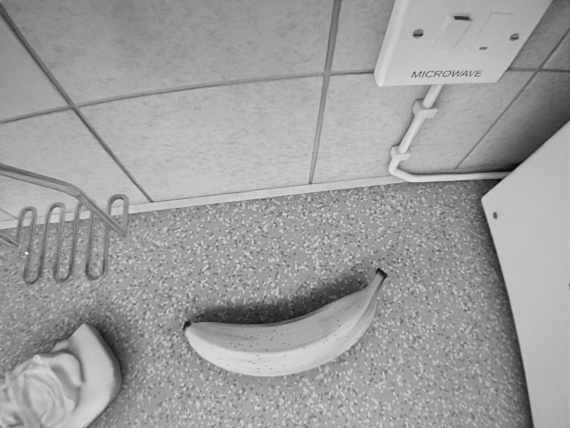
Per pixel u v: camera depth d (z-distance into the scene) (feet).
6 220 1.043
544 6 0.474
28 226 1.058
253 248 1.040
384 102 0.751
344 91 0.703
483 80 0.656
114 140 0.750
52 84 0.560
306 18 0.523
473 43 0.557
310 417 0.866
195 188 1.027
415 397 0.881
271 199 1.098
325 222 1.071
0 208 0.969
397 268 1.018
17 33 0.448
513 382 0.884
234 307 0.976
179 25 0.502
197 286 0.996
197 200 1.083
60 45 0.487
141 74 0.584
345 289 0.996
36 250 1.028
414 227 1.066
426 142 0.938
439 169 1.115
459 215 1.081
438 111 0.802
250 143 0.843
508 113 0.833
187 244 1.043
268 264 1.022
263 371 0.833
